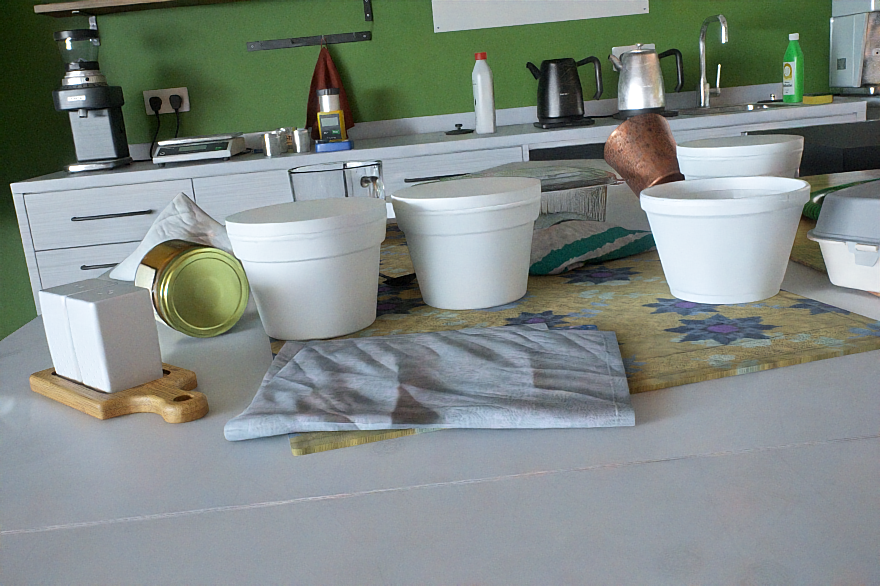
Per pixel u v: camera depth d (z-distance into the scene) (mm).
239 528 361
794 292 636
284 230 577
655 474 374
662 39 3177
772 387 459
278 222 578
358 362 541
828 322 547
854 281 610
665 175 959
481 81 2768
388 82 3154
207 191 2615
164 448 454
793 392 450
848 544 308
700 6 3157
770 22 3185
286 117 3162
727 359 497
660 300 634
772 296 615
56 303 541
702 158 808
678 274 620
